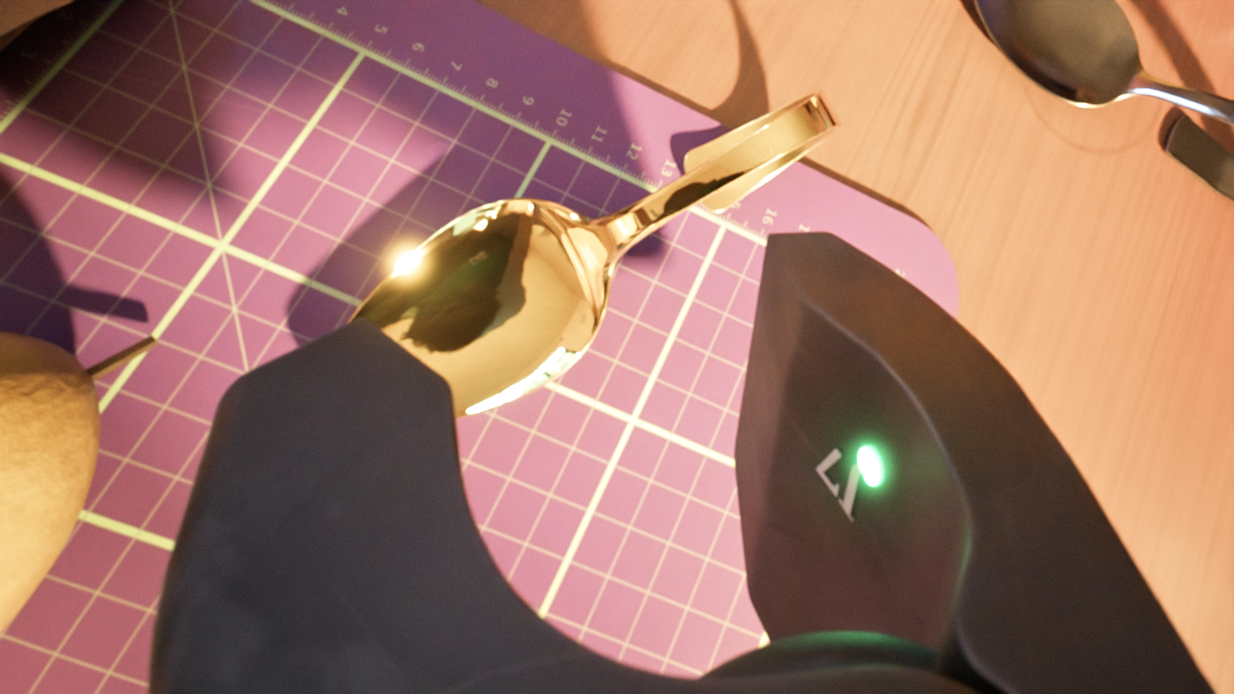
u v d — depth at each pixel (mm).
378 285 171
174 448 160
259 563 73
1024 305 223
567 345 179
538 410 179
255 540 76
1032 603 78
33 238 163
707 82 215
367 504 79
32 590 136
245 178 176
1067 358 222
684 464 185
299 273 173
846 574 119
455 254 179
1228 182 252
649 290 193
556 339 180
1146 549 213
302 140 181
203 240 170
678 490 183
